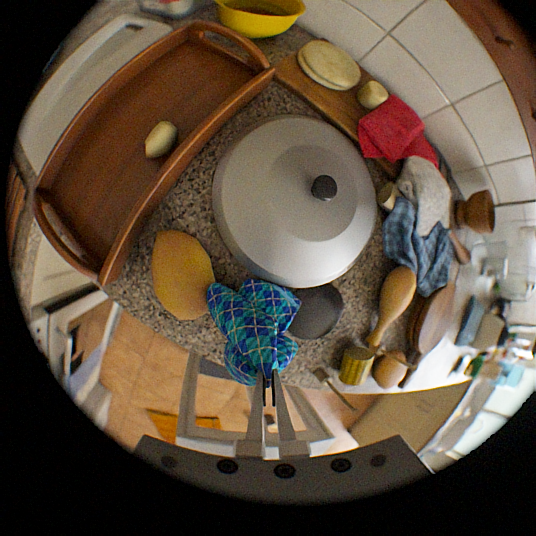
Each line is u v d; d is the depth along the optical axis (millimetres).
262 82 228
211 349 200
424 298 332
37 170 97
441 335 326
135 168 180
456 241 381
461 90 247
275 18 196
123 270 170
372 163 321
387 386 254
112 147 166
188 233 209
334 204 241
